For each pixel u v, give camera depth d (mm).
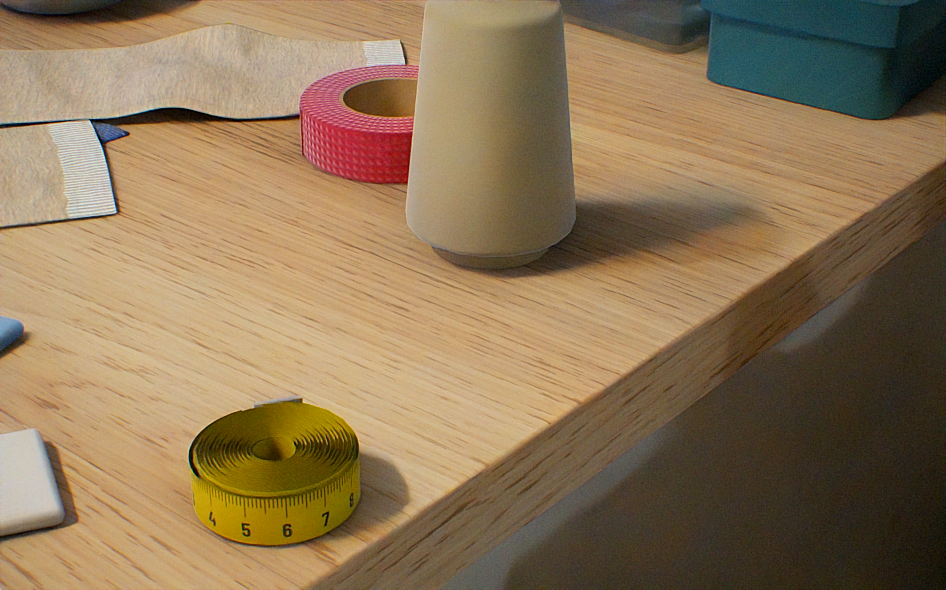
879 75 628
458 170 503
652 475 534
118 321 493
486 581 473
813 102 648
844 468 669
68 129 620
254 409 420
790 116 641
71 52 699
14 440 425
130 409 448
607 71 686
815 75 643
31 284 514
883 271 633
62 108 638
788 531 644
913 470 738
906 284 656
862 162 601
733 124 634
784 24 637
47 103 643
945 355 721
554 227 517
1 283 514
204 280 516
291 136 622
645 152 609
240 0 770
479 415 446
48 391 457
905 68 638
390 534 399
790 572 660
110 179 586
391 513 405
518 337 484
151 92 639
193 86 643
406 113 628
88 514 405
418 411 448
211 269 523
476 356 474
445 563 423
